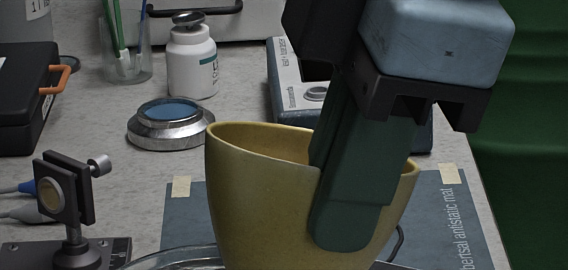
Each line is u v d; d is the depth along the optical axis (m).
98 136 1.642
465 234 1.392
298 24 0.593
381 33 0.567
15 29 1.865
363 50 0.584
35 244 1.382
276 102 1.560
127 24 1.858
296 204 0.653
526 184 2.342
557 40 2.238
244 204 0.663
